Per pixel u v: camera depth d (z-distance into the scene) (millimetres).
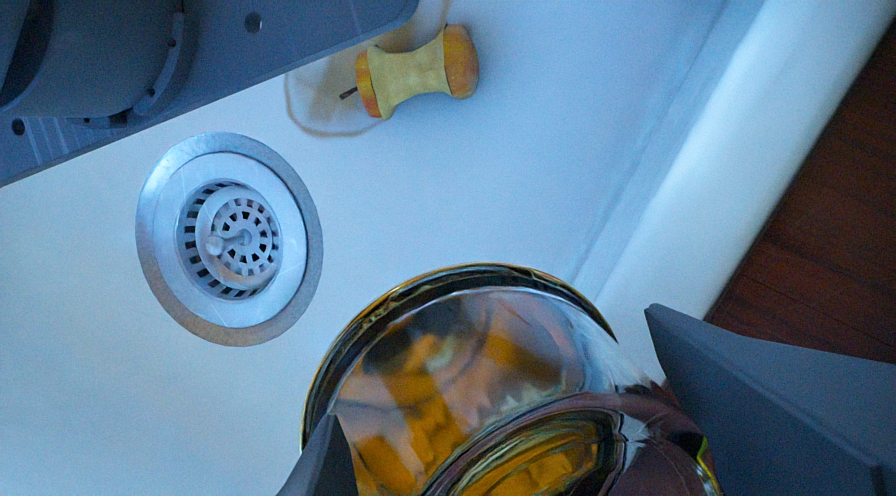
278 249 507
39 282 554
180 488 491
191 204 507
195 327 517
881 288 205
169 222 506
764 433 110
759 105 197
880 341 208
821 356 107
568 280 384
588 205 396
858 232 204
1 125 283
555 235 412
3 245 557
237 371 512
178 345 524
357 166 449
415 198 441
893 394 93
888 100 195
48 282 551
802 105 193
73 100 223
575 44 392
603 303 226
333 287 473
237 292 517
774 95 195
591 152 397
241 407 517
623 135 384
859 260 205
